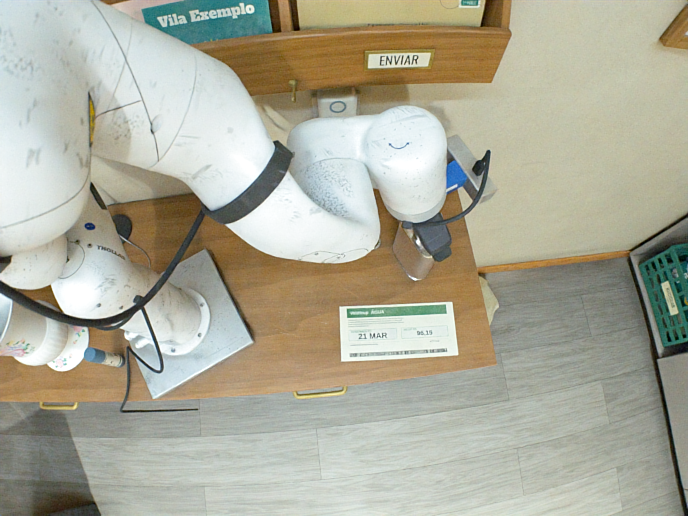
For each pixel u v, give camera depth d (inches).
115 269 15.03
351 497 49.43
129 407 52.73
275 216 9.96
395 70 17.06
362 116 12.99
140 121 7.08
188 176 9.22
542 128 26.88
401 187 13.06
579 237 51.34
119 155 7.65
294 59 15.81
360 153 12.94
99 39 5.82
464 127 26.26
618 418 53.11
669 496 48.19
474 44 15.80
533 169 32.55
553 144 28.98
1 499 46.11
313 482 50.07
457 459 51.41
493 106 24.28
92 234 15.03
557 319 58.93
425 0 15.57
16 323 18.26
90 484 48.14
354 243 12.16
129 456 50.13
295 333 26.23
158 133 7.52
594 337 57.88
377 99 22.88
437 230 18.13
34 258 11.06
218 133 8.47
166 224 28.98
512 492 49.57
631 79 21.69
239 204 9.43
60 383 24.31
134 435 51.29
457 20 16.49
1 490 46.58
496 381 55.42
